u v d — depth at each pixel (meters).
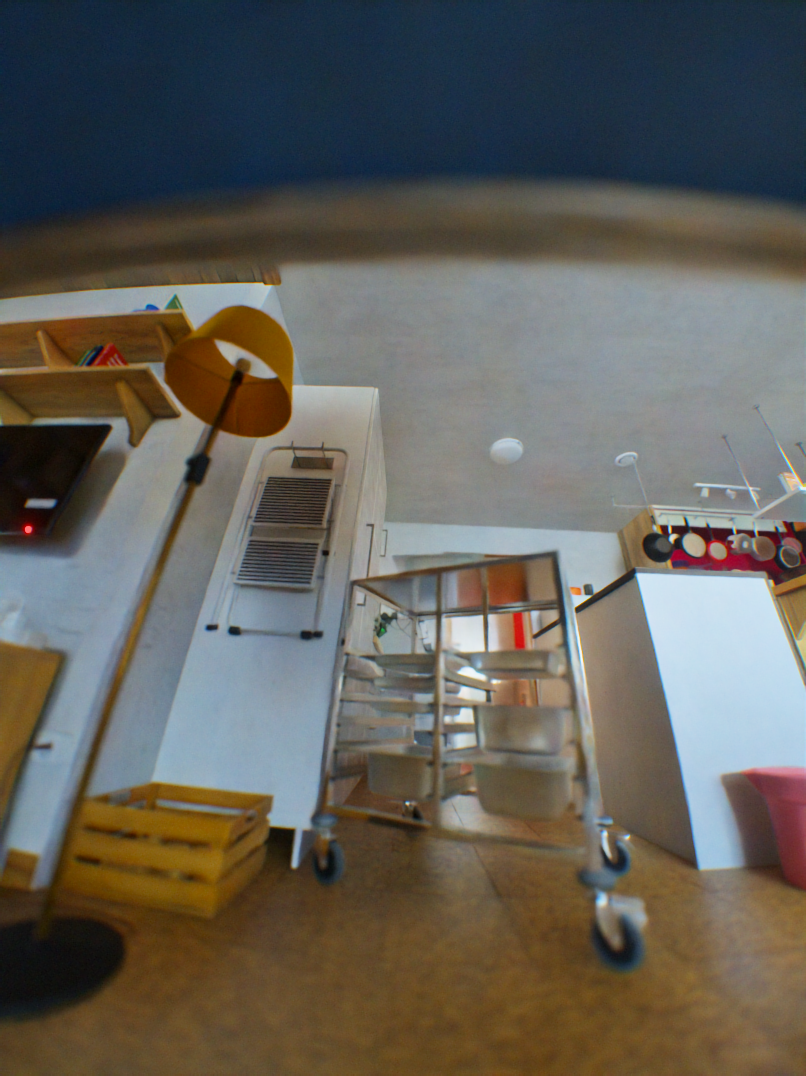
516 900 0.844
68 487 0.987
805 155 0.237
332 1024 0.449
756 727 1.188
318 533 1.470
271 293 1.753
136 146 0.261
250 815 1.021
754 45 0.188
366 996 0.509
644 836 1.318
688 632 1.352
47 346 1.333
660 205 0.261
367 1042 0.422
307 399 1.842
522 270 1.661
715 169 0.258
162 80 0.225
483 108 0.242
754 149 0.241
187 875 0.775
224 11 0.193
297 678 1.207
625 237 0.285
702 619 1.375
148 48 0.207
